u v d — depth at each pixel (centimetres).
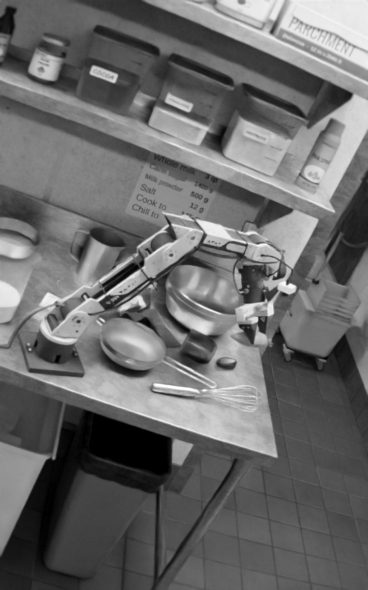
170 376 182.0
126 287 159.6
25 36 192.3
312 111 203.9
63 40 176.3
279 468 323.1
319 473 332.3
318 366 419.2
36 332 170.5
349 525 306.1
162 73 199.1
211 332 203.8
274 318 240.5
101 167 213.4
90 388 163.6
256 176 184.9
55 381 160.2
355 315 442.1
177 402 173.4
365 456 361.9
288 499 305.8
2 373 157.4
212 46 195.2
